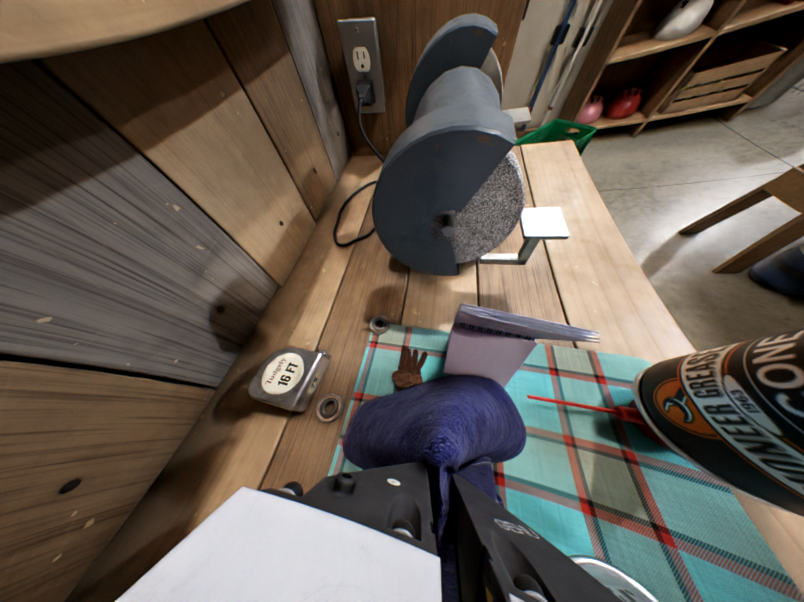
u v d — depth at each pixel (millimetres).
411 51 469
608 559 199
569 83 2254
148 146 220
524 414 252
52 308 179
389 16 443
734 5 1744
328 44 481
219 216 276
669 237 1534
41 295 176
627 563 198
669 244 1503
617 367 274
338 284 384
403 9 436
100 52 202
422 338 312
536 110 2409
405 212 233
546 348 291
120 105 207
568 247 387
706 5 1779
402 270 390
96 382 200
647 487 219
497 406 177
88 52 197
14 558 189
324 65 485
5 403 171
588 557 196
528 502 216
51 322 180
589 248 382
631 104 2106
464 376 233
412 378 272
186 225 245
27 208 171
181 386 252
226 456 259
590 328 305
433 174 197
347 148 601
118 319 205
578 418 248
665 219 1622
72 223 184
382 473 77
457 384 183
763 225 1516
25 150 172
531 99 2349
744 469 165
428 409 133
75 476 201
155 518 240
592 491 218
